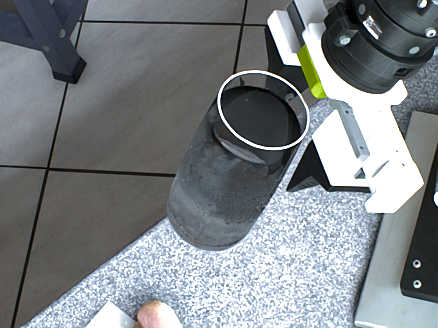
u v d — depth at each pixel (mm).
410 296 1033
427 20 722
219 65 2219
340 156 765
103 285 1109
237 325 1068
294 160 1130
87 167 2174
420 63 751
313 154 792
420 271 1028
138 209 2117
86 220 2127
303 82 845
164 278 1101
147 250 1117
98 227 2116
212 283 1090
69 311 1104
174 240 1116
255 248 1098
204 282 1092
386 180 742
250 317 1069
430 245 1037
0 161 2214
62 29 2161
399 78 755
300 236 1095
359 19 743
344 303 1059
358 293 1061
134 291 1101
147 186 2135
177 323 1034
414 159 1092
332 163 771
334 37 744
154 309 1042
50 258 2107
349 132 761
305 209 1106
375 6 731
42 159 2199
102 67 2265
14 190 2181
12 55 2316
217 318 1074
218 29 2255
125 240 2095
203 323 1075
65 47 2191
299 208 1108
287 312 1065
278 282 1079
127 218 2114
